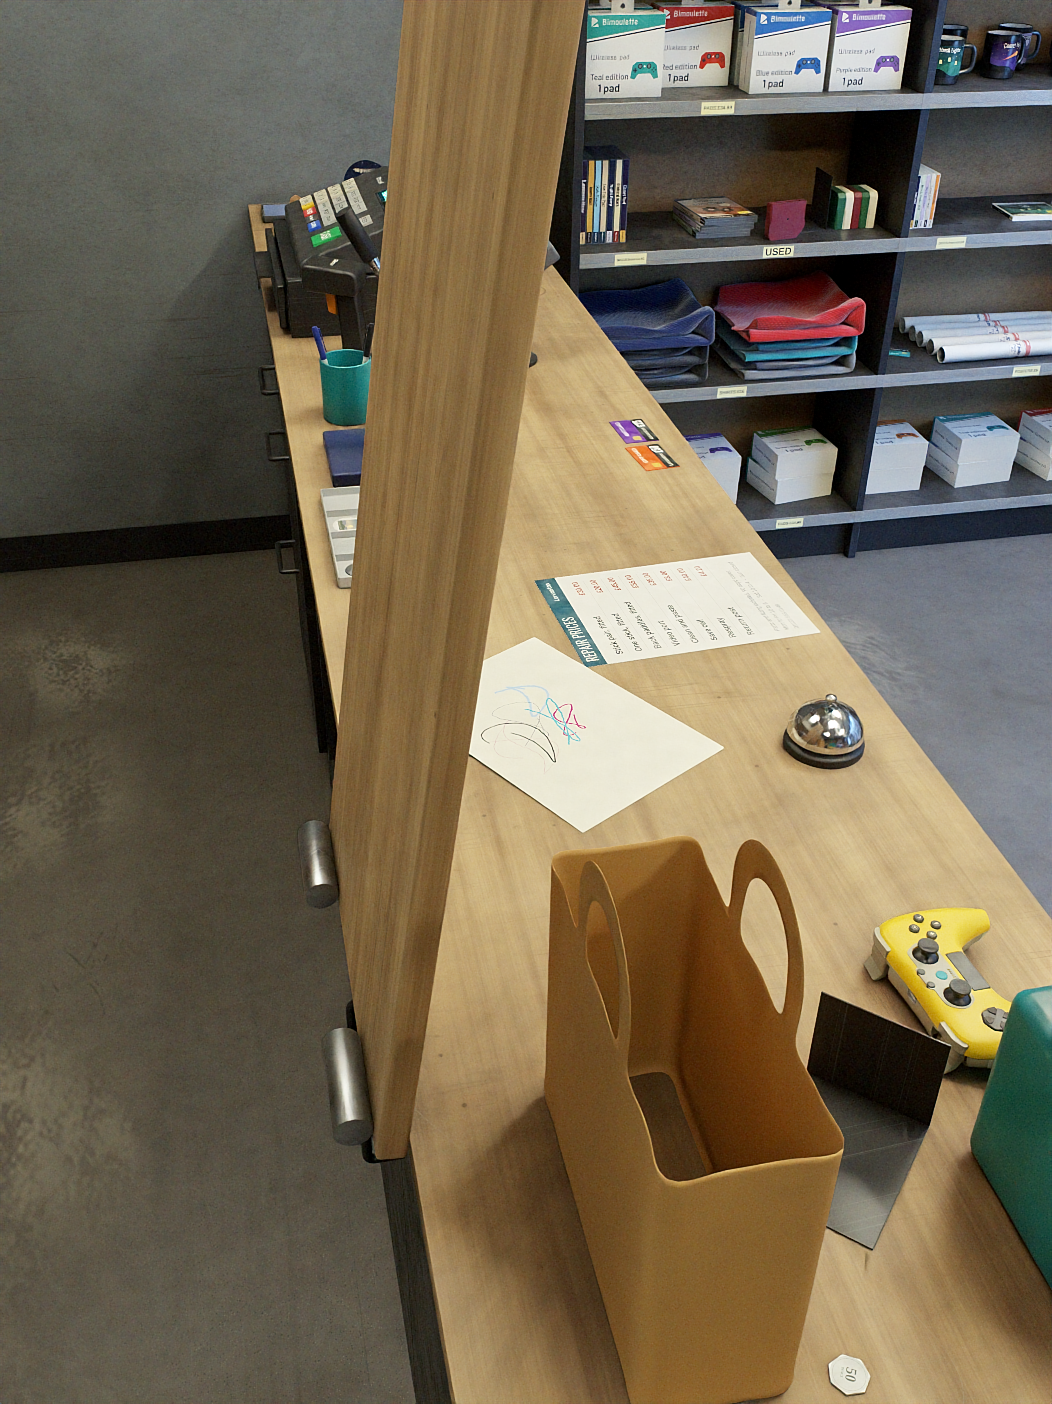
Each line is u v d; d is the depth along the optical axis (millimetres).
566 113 620
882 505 3686
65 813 2781
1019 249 3696
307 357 2378
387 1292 1914
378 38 3087
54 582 3567
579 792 1371
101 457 3492
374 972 1013
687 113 3311
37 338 3295
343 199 2590
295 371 2322
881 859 1293
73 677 3197
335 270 2245
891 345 3623
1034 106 3483
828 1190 746
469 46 716
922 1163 1010
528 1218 967
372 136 3200
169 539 3654
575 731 1459
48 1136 2126
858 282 3483
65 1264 1944
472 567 740
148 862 2660
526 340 675
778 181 3452
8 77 2976
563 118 620
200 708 3097
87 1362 1825
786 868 1281
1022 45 3246
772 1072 835
